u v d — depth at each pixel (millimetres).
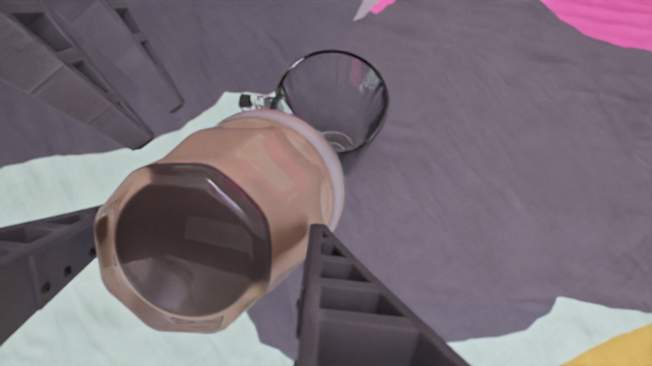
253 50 389
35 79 79
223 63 384
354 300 75
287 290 327
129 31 120
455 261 338
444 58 393
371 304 76
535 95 386
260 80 380
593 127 378
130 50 120
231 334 316
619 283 338
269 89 378
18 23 72
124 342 312
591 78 393
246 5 403
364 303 76
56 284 79
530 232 348
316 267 82
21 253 70
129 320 317
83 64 88
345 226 344
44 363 306
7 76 77
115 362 308
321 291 75
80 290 322
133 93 372
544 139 373
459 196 355
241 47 389
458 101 381
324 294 75
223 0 404
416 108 377
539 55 398
